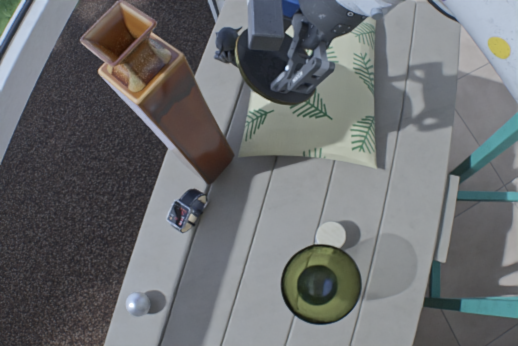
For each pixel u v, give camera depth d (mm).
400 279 621
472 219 1153
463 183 1191
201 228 694
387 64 741
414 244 635
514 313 541
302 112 650
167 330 647
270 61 492
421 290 610
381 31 765
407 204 657
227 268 667
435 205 649
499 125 1229
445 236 650
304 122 650
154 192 726
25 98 460
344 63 661
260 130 675
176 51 402
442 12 307
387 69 738
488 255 1112
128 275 685
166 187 726
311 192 687
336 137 646
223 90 770
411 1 779
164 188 726
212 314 646
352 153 651
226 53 741
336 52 666
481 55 1315
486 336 1039
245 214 691
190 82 443
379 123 707
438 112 698
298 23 417
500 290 1074
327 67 399
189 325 645
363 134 647
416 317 598
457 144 1232
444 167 666
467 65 1311
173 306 659
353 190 677
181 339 640
